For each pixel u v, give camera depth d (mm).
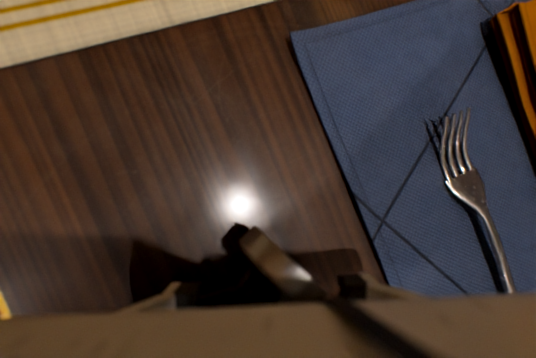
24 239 135
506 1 217
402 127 187
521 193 208
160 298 116
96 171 144
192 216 154
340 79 178
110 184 146
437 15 201
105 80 148
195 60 160
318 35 174
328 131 173
